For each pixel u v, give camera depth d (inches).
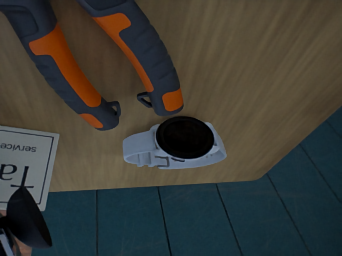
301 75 7.42
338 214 21.20
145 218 19.89
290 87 7.82
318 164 24.64
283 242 19.32
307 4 5.58
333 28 6.16
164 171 12.11
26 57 6.16
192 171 12.36
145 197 21.10
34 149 8.32
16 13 4.41
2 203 7.42
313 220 20.69
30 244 5.13
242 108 8.51
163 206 20.66
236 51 6.50
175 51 6.36
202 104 8.17
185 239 19.00
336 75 7.53
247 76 7.28
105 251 18.07
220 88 7.61
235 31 6.01
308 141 26.63
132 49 5.16
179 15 5.56
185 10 5.48
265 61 6.86
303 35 6.26
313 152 25.64
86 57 6.30
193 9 5.47
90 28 5.66
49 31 4.78
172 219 19.98
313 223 20.51
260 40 6.28
